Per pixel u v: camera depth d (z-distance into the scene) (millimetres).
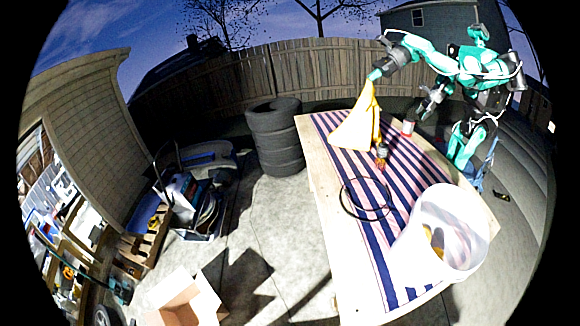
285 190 1635
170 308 578
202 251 1134
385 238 345
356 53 3128
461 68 214
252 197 1622
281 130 1450
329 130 888
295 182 1708
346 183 543
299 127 981
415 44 313
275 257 1062
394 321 455
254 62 3334
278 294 816
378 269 283
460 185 374
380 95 3975
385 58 434
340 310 227
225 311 674
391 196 451
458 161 492
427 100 556
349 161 638
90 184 821
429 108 538
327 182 566
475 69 161
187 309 661
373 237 359
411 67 3292
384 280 254
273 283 889
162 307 521
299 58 3343
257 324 630
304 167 1858
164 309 531
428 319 333
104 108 1059
